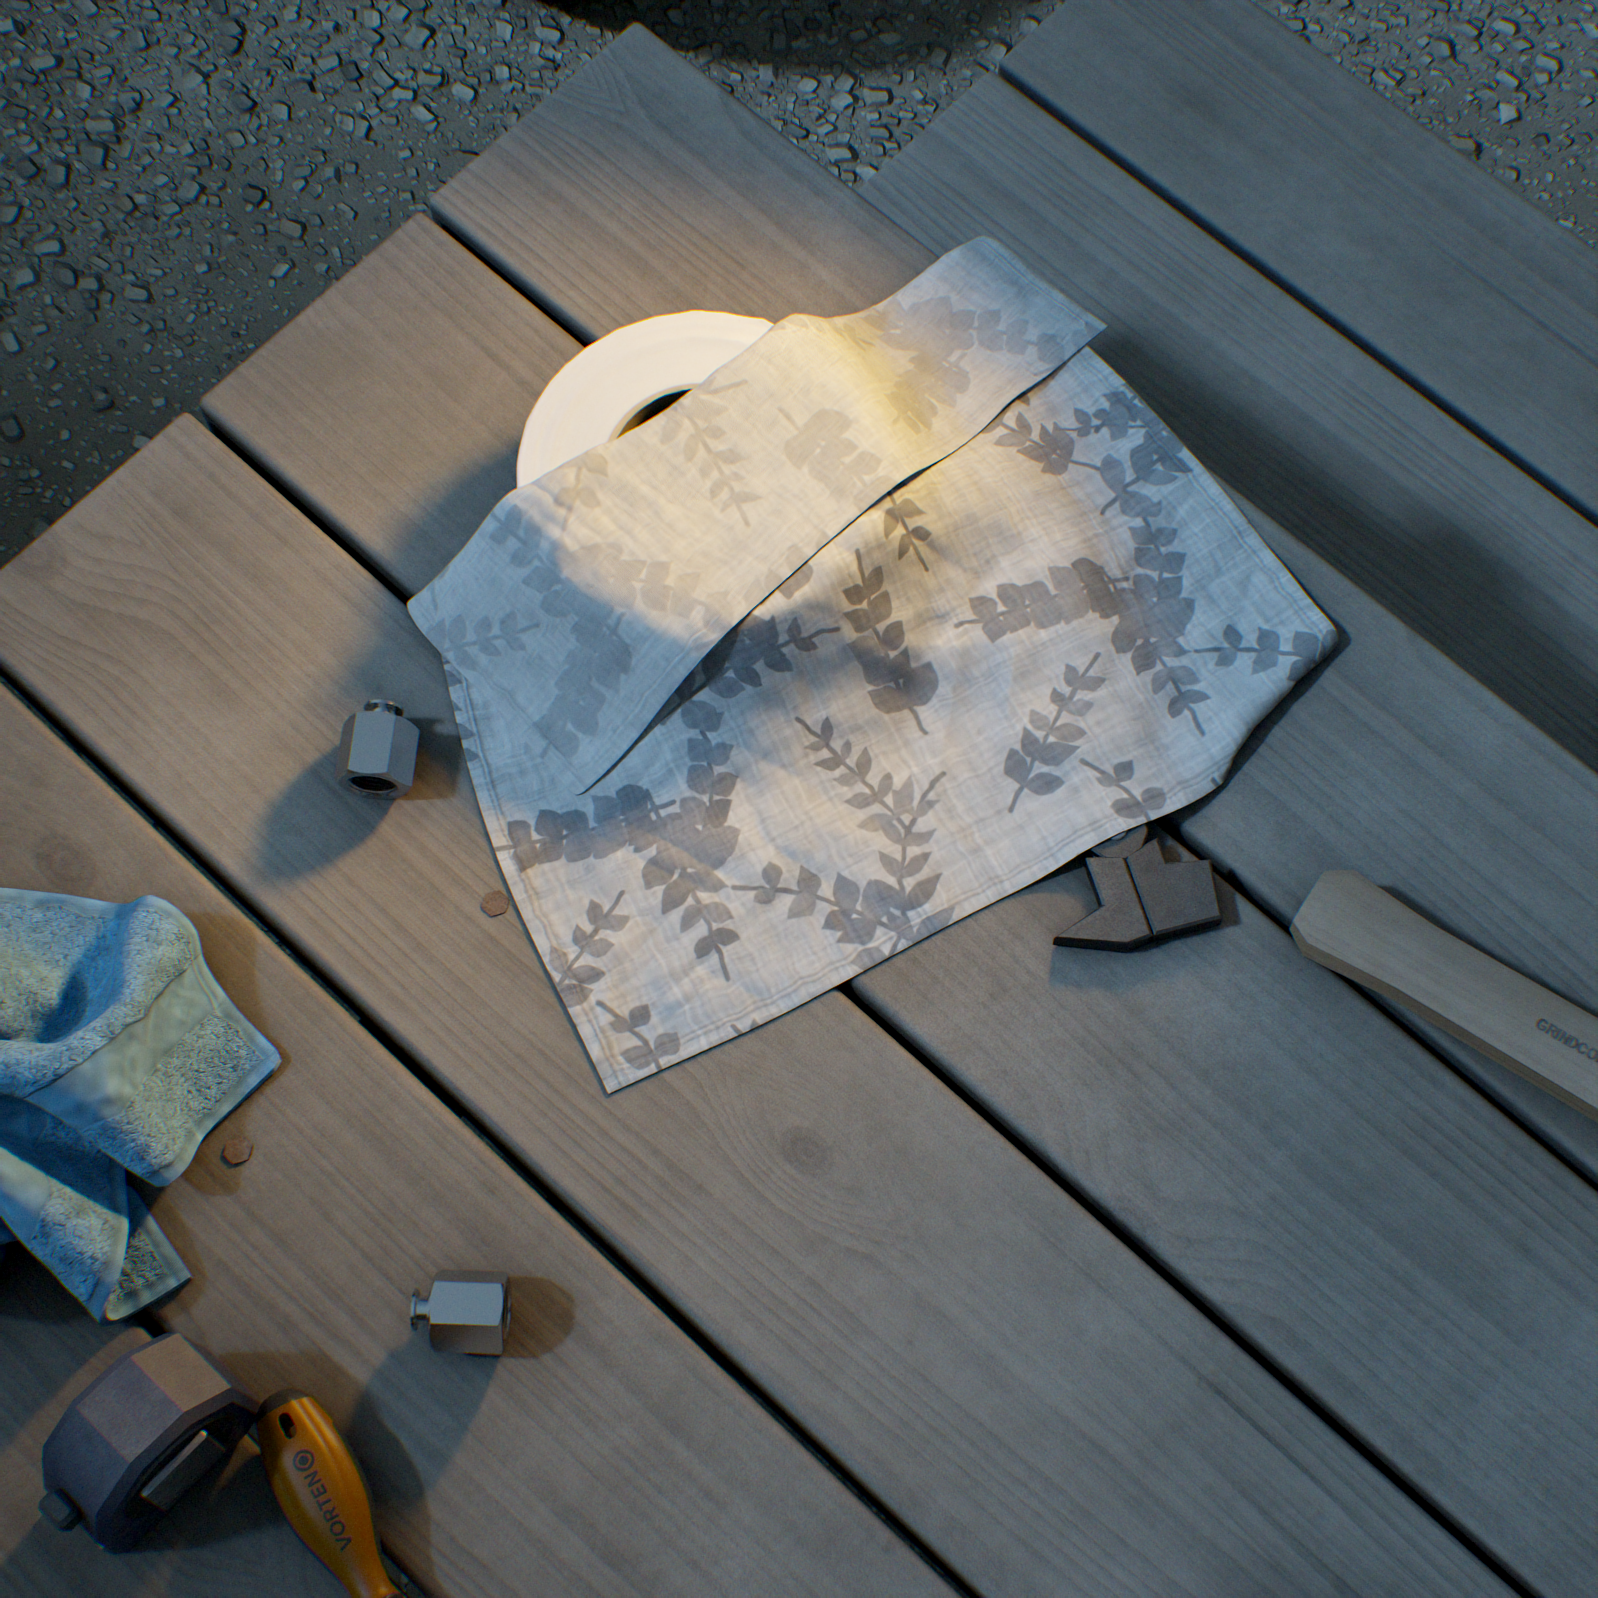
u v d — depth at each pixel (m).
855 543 1.190
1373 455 1.615
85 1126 1.109
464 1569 1.087
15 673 1.233
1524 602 1.579
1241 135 1.698
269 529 1.257
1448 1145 1.145
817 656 1.194
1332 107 1.705
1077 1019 1.167
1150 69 1.717
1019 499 1.236
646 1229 1.136
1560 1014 1.137
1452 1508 1.091
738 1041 1.165
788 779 1.204
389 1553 1.091
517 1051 1.165
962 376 1.272
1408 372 1.637
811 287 1.301
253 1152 1.150
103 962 1.175
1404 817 1.199
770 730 1.199
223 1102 1.154
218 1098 1.154
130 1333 1.123
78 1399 1.041
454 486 1.264
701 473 1.204
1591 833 1.195
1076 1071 1.158
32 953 1.173
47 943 1.179
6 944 1.173
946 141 1.699
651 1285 1.137
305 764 1.214
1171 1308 1.121
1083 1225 1.134
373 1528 1.073
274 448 1.272
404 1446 1.105
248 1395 1.087
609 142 1.333
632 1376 1.114
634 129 1.335
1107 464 1.263
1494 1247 1.129
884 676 1.210
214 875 1.221
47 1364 1.119
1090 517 1.248
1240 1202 1.137
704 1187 1.142
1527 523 1.598
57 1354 1.120
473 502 1.261
